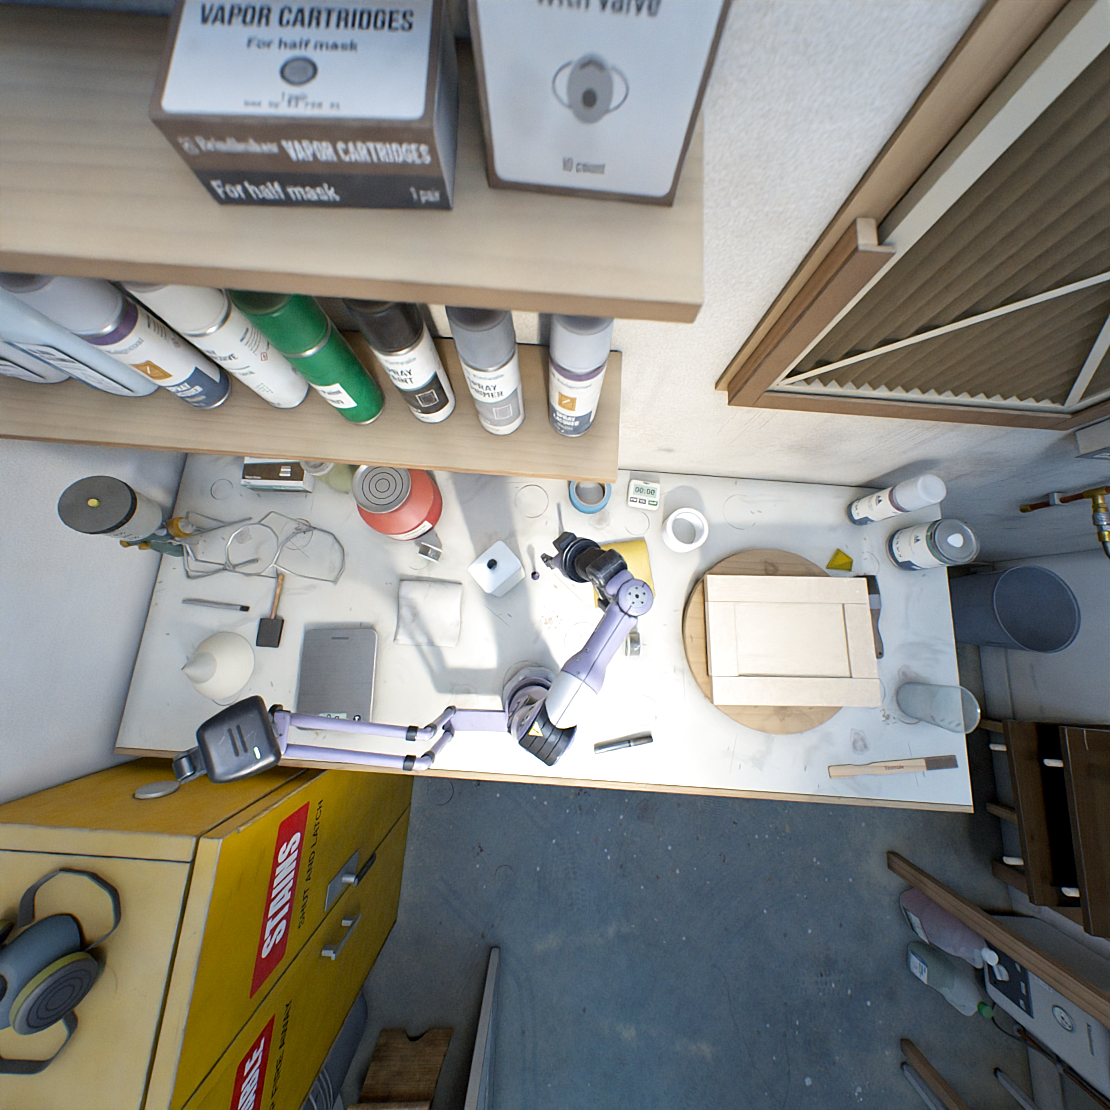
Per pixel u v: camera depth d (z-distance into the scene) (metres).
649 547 0.992
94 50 0.269
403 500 0.834
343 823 1.064
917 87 0.288
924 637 0.965
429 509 0.911
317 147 0.218
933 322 0.462
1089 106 0.275
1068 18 0.235
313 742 0.896
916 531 0.929
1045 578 1.507
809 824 1.690
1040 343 0.480
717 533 1.002
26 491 0.716
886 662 0.953
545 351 0.581
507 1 0.177
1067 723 1.333
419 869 1.631
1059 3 0.239
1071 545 1.440
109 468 0.846
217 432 0.549
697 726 0.919
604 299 0.246
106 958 0.614
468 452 0.551
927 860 1.674
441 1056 1.435
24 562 0.720
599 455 0.554
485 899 1.617
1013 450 0.795
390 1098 1.309
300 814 0.864
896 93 0.292
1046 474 0.890
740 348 0.565
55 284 0.366
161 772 0.868
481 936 1.593
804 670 0.848
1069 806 1.161
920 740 0.923
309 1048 0.970
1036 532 1.317
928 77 0.283
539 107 0.213
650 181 0.242
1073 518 1.159
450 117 0.240
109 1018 0.601
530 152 0.234
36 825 0.647
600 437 0.559
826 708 0.894
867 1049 1.551
